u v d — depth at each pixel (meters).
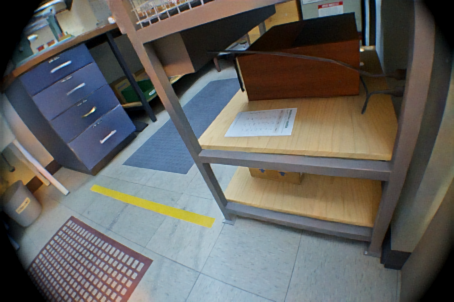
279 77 0.650
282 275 0.641
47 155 1.685
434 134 0.295
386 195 0.439
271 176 0.793
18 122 1.459
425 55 0.250
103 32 1.393
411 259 0.466
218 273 0.704
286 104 0.684
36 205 1.293
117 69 2.234
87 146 1.375
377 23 0.925
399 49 0.527
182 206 0.999
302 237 0.719
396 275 0.532
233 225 0.837
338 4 1.561
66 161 1.540
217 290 0.659
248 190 0.803
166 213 0.992
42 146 1.645
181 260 0.780
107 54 2.114
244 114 0.708
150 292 0.708
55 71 1.157
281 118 0.623
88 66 1.338
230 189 0.834
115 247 0.908
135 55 2.419
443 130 0.274
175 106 0.543
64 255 0.944
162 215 0.990
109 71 2.154
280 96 0.692
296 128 0.568
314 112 0.602
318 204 0.670
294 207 0.689
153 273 0.765
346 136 0.487
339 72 0.565
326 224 0.628
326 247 0.667
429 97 0.320
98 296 0.736
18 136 1.467
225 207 0.795
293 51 0.581
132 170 1.380
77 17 1.786
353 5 1.519
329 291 0.564
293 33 0.715
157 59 0.482
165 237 0.885
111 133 1.493
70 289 0.783
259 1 0.299
